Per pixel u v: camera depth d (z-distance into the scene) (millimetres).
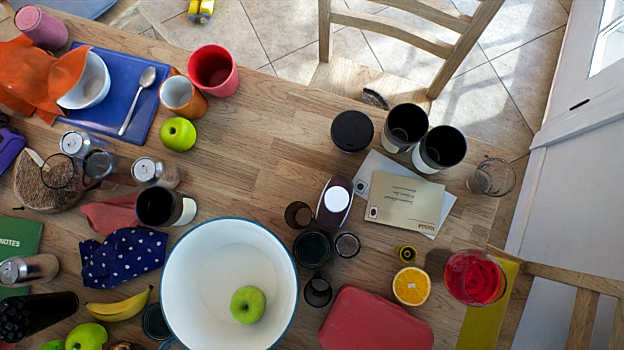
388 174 794
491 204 775
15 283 711
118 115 862
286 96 846
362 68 1161
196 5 1703
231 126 844
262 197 812
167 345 777
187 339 705
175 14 1753
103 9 1218
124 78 876
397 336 678
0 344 737
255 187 817
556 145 1367
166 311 709
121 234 783
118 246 770
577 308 812
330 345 684
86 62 854
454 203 781
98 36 907
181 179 832
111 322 793
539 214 1326
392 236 779
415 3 809
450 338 739
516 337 1204
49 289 814
